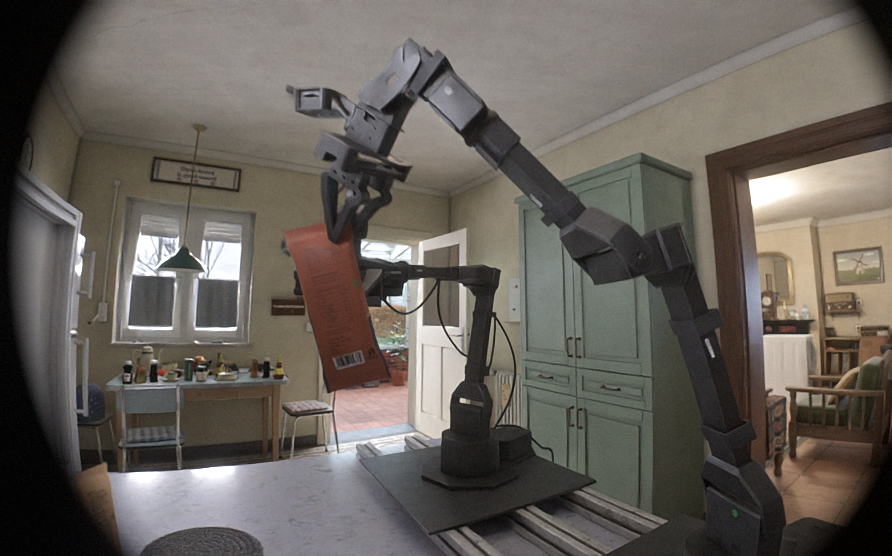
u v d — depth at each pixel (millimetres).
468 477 794
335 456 1051
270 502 759
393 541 643
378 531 674
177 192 3295
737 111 2150
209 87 2444
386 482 787
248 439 3376
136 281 3115
